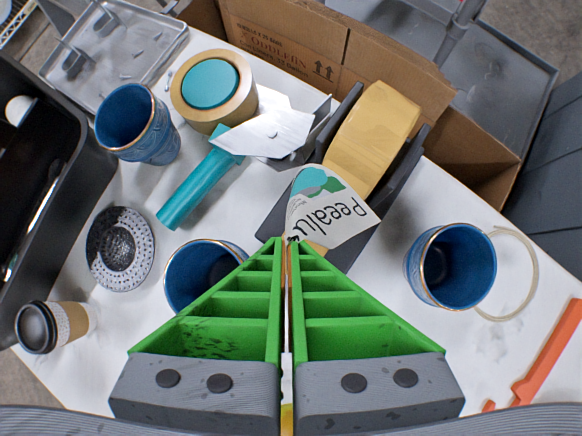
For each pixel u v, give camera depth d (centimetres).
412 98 67.5
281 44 79.1
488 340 34.7
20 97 39.5
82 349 38.7
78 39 45.9
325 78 81.8
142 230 38.0
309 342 6.9
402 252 37.3
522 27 116.6
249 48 89.4
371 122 24.2
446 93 59.0
